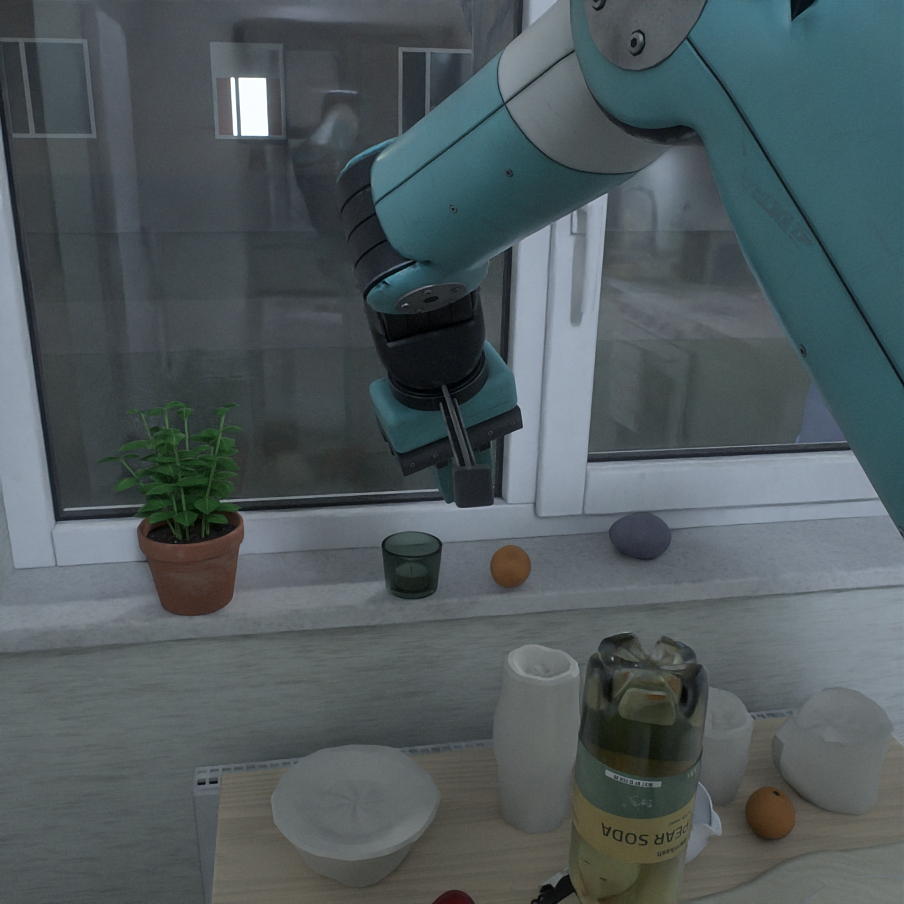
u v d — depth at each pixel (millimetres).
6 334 985
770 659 1179
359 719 1099
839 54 218
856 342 219
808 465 1201
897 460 217
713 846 891
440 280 453
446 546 1162
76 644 966
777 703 1207
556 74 307
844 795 924
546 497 1148
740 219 248
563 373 1094
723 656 1163
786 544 1184
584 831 662
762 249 242
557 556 1139
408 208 411
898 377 211
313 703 1079
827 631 1179
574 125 314
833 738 920
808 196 223
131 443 957
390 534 1152
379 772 897
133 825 1095
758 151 233
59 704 1020
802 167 224
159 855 1117
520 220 379
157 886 1133
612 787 629
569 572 1097
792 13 227
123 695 1031
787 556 1149
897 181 209
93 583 1051
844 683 1216
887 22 215
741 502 1202
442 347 573
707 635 1147
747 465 1185
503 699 876
